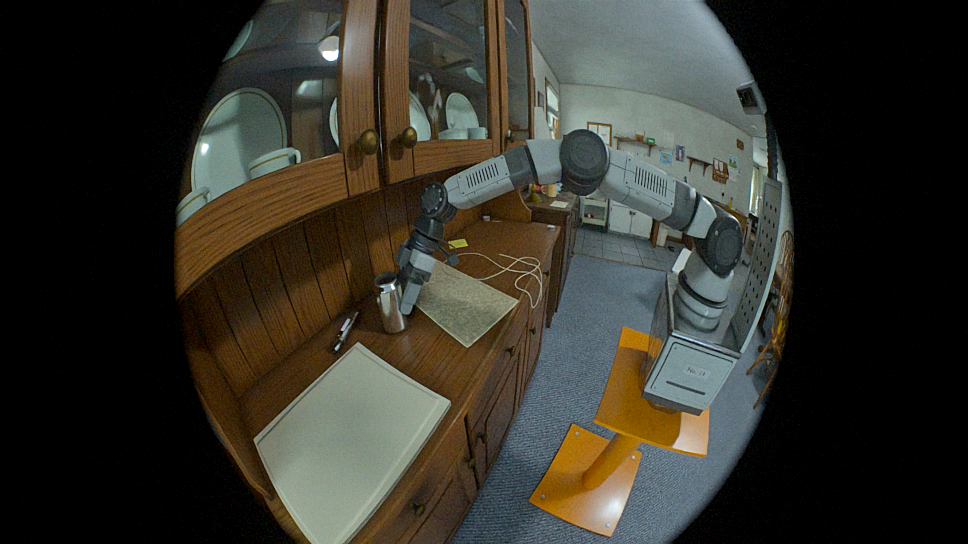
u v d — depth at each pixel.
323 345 0.451
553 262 1.548
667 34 0.885
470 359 0.447
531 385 1.320
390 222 0.703
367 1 0.180
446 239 1.012
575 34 1.519
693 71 1.192
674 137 2.640
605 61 1.982
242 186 0.124
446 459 0.378
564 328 1.749
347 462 0.224
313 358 0.410
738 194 2.109
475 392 0.385
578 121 3.446
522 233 1.050
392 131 0.304
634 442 0.483
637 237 3.323
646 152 3.025
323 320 0.506
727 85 0.894
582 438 0.944
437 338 0.500
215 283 0.208
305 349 0.428
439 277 0.727
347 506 0.161
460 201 0.462
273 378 0.325
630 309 1.844
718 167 2.253
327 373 0.369
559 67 2.544
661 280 2.196
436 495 0.356
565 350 1.546
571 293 2.160
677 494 0.429
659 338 0.382
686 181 2.529
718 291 0.281
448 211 0.490
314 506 0.135
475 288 0.666
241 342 0.269
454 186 0.464
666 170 2.925
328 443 0.241
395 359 0.441
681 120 2.448
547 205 1.496
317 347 0.442
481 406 0.520
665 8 0.591
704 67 0.963
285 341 0.392
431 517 0.348
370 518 0.163
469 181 0.454
